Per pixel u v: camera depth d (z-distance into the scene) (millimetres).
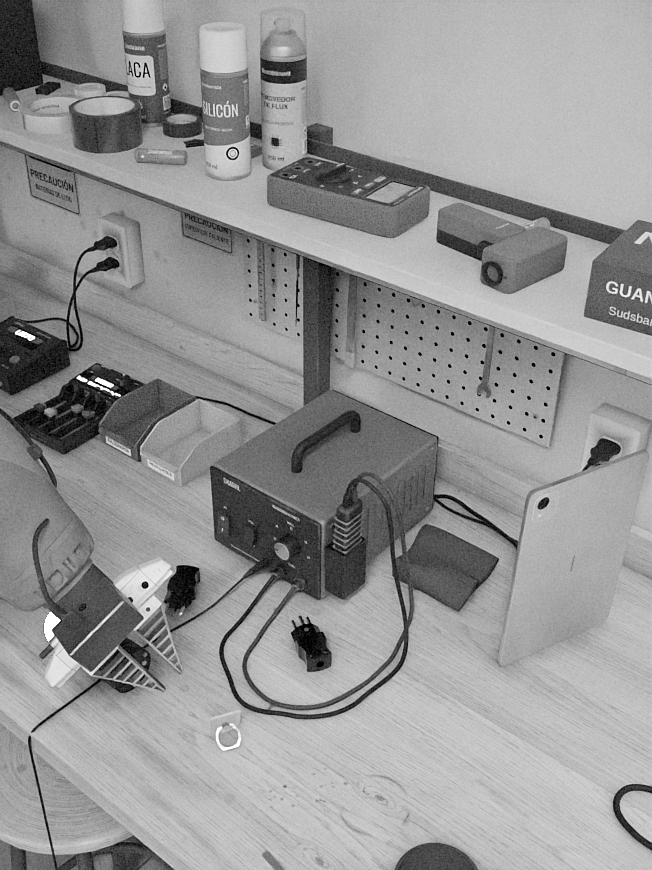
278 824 1082
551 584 1216
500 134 1291
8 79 1603
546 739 1174
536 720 1196
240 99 1273
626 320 1009
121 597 930
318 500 1305
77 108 1419
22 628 1309
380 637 1301
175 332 1834
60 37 1750
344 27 1372
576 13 1163
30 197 2012
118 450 1619
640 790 1116
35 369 1761
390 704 1214
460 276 1106
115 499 1523
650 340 997
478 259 1136
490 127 1296
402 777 1131
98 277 1981
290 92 1296
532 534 1143
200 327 1845
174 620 1322
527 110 1253
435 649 1285
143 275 1882
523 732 1182
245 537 1369
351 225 1200
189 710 1204
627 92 1165
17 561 951
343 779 1128
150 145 1428
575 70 1193
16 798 1436
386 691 1230
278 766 1141
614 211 1237
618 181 1218
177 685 1235
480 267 1124
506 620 1214
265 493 1319
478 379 1455
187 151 1410
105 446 1632
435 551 1398
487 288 1083
